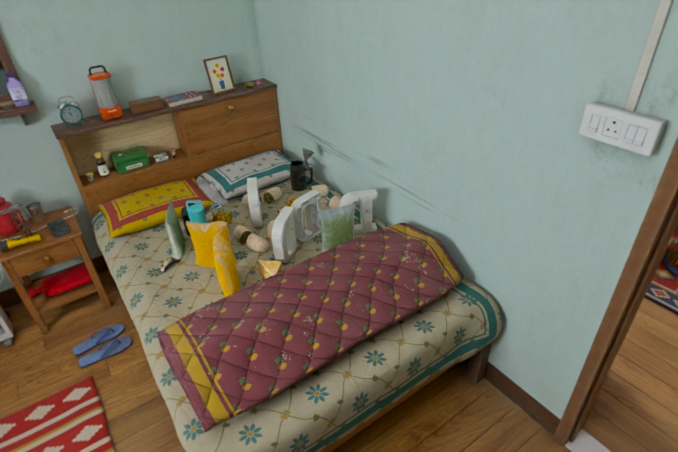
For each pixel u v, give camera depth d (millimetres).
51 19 2130
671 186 1148
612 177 1272
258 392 1387
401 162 2030
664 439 1816
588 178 1332
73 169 2317
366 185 2335
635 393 1992
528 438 1841
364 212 2142
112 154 2511
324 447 1508
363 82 2051
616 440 1820
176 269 2037
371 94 2034
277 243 1932
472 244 1838
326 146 2532
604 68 1188
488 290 1857
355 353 1605
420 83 1759
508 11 1353
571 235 1446
